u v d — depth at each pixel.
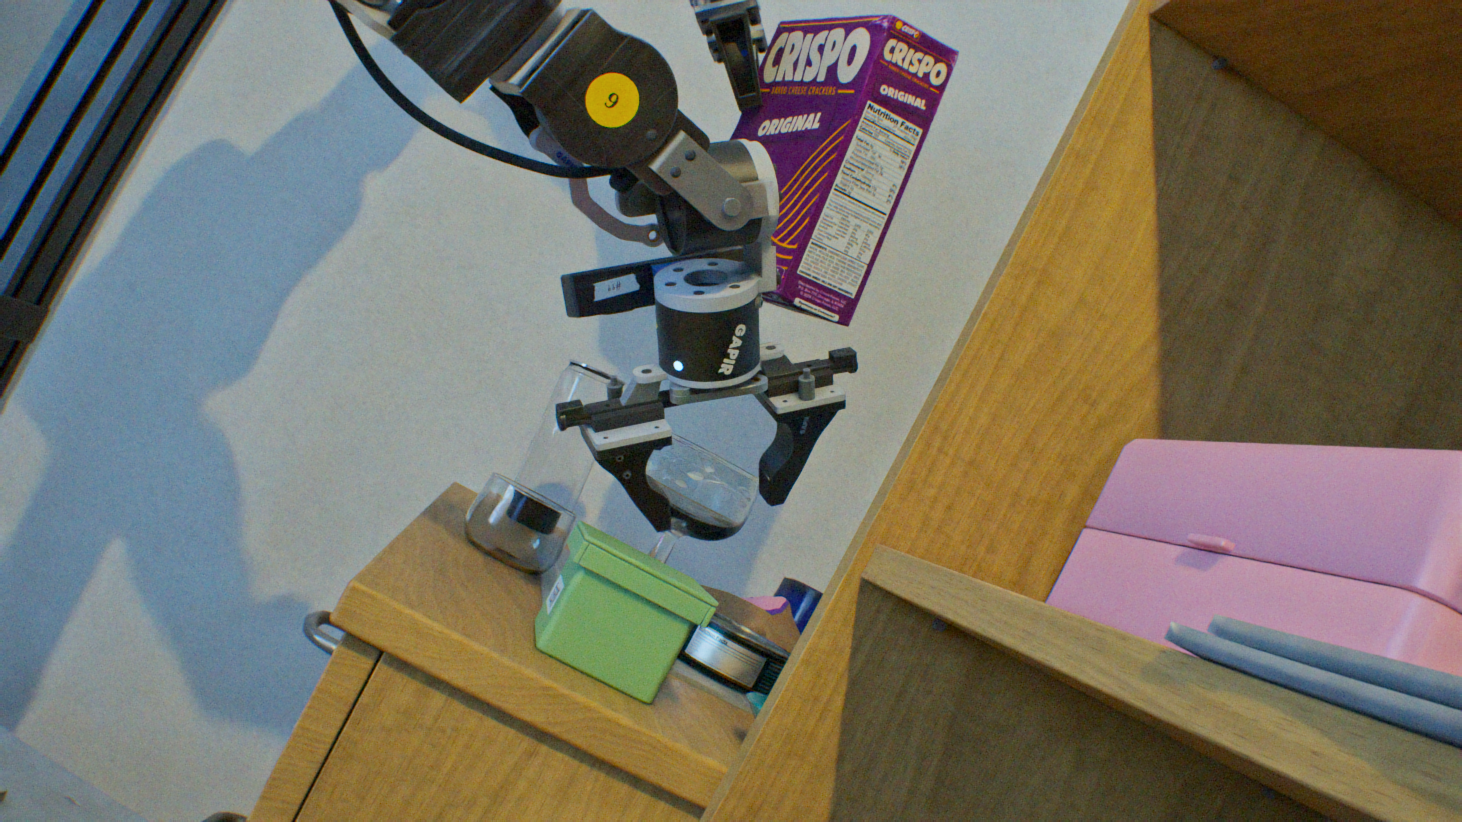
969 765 0.548
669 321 0.700
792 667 0.539
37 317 0.781
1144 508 0.471
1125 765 0.560
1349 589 0.334
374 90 1.358
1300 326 0.576
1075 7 1.486
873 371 1.442
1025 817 0.552
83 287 1.307
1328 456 0.375
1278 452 0.404
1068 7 1.485
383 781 0.544
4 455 1.292
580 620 0.607
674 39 1.410
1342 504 0.356
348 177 1.353
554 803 0.556
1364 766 0.209
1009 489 0.552
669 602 0.610
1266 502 0.395
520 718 0.547
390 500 1.358
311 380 1.346
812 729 0.538
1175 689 0.279
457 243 1.372
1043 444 0.555
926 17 1.456
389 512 1.358
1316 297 0.577
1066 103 1.482
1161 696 0.283
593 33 0.603
